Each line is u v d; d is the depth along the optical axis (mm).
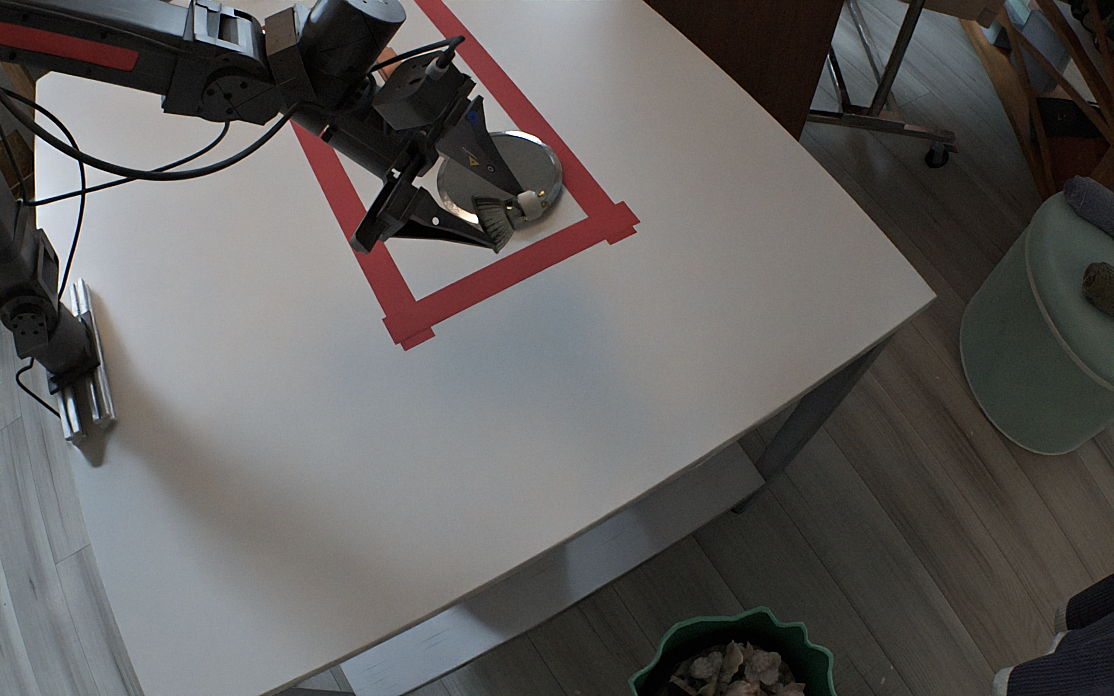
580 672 1210
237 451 586
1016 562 1263
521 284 662
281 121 408
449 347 633
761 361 624
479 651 1019
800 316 645
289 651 507
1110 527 1277
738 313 647
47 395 1462
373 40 446
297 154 745
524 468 581
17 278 468
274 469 579
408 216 489
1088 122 1449
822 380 622
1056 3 1461
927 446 1399
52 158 771
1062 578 1234
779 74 1195
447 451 588
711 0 1068
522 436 594
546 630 1248
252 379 619
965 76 1974
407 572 541
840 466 1385
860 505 1345
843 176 1742
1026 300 1199
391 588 534
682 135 749
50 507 1329
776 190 714
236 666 498
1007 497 1334
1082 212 1119
